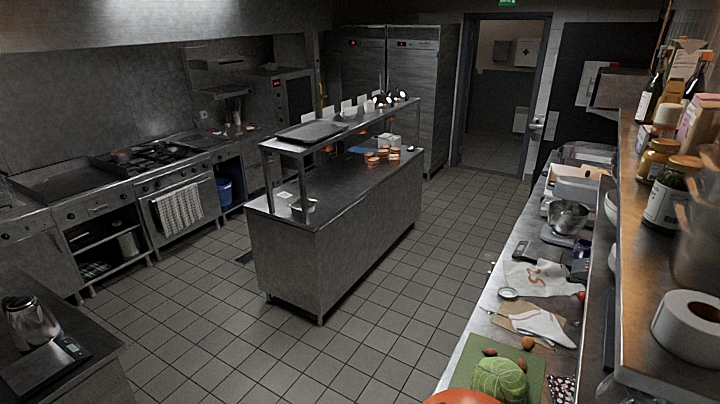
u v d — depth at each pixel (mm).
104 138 3632
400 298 3139
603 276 1127
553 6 4354
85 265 3322
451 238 3957
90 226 3373
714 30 1656
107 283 3367
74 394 1453
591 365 846
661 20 3776
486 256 3659
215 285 3322
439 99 4839
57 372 1430
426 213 4454
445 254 3698
